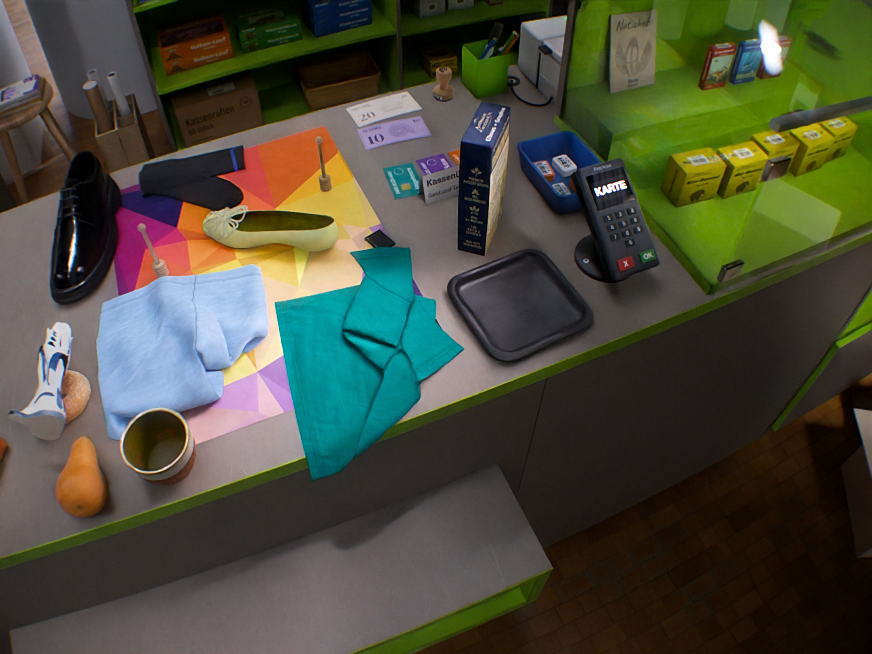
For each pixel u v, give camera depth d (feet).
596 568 5.409
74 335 3.056
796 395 5.419
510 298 3.153
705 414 4.547
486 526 3.298
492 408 3.011
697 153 3.390
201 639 2.920
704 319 3.277
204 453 2.670
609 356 3.115
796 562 5.313
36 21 8.445
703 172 3.316
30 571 2.502
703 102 3.764
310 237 3.193
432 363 2.915
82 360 2.962
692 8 3.665
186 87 8.215
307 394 2.837
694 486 5.849
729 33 3.942
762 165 3.417
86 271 3.158
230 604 3.037
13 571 2.448
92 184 3.346
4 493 2.520
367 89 8.971
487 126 2.891
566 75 3.731
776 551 5.397
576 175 3.056
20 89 6.444
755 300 3.397
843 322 4.526
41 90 6.538
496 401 2.974
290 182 3.712
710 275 3.169
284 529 3.114
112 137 7.621
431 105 4.173
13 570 2.442
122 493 2.547
